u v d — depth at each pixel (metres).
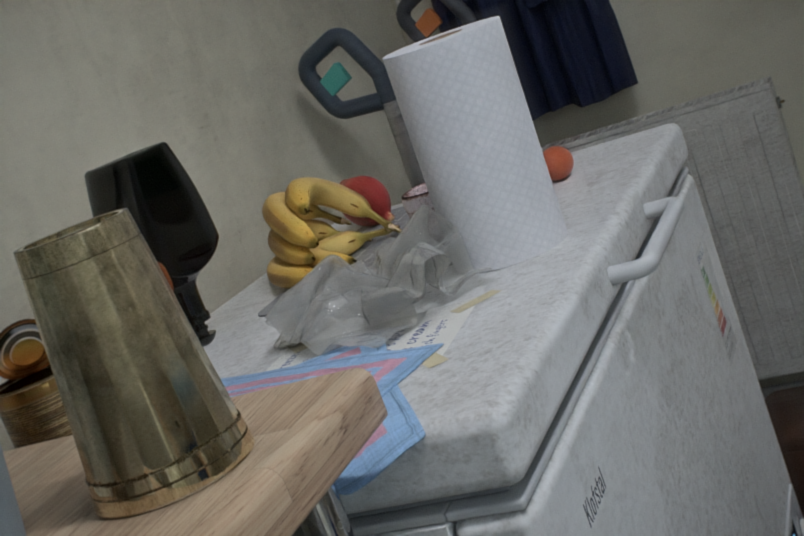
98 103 1.562
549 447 0.872
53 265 0.639
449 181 1.148
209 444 0.663
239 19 1.953
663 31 2.395
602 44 2.339
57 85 1.497
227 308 1.479
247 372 1.128
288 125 2.015
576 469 0.900
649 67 2.427
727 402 1.464
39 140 1.442
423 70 1.116
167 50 1.739
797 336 2.400
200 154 1.750
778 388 2.537
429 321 1.065
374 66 1.924
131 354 0.647
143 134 1.635
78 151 1.502
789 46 2.323
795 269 2.358
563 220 1.195
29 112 1.439
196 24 1.829
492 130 1.127
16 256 0.653
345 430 0.728
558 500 0.848
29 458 0.864
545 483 0.842
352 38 1.926
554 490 0.846
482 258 1.163
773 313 2.401
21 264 0.651
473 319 1.020
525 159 1.147
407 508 0.855
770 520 1.519
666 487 1.116
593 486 0.926
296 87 2.075
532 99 2.429
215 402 0.676
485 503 0.815
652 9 2.388
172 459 0.652
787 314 2.388
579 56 2.370
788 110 2.362
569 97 2.402
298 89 2.080
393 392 0.899
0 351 1.060
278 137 1.973
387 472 0.824
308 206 1.396
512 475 0.793
